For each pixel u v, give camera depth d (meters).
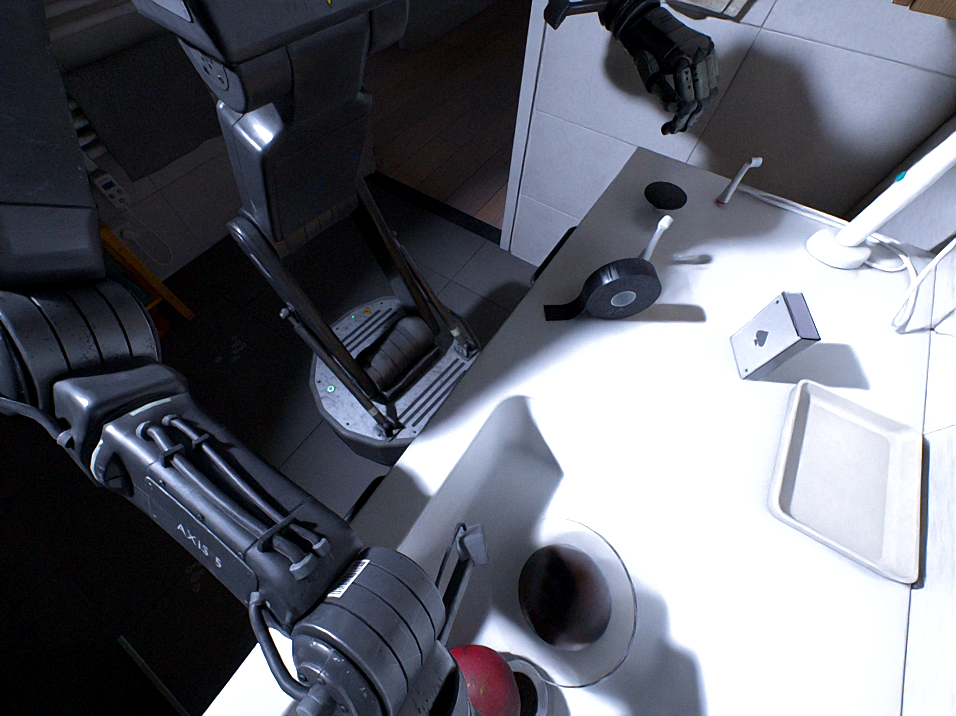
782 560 0.358
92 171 1.188
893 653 0.324
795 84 0.824
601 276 0.437
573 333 0.480
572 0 0.937
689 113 0.475
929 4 0.435
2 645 0.995
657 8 0.470
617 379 0.449
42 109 0.233
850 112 0.808
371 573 0.208
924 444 0.416
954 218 0.569
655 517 0.453
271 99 0.427
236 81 0.385
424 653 0.201
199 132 1.366
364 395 0.967
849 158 0.860
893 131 0.793
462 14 2.845
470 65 2.568
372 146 2.057
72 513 1.153
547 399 0.435
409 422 1.047
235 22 0.318
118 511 1.158
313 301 1.560
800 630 0.331
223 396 1.348
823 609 0.339
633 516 0.477
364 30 0.448
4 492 1.180
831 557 0.359
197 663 0.981
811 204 0.960
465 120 2.242
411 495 0.382
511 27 2.863
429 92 2.391
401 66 2.549
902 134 0.789
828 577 0.351
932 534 0.359
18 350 0.230
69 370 0.248
